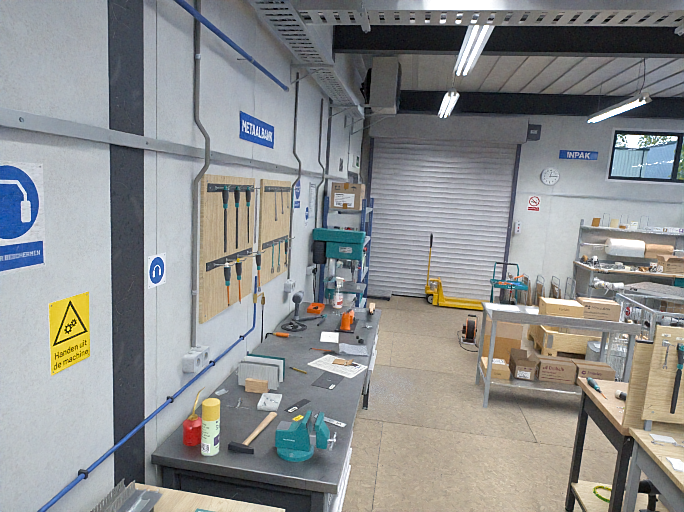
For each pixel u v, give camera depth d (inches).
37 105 43.18
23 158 42.12
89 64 49.49
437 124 293.30
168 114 66.02
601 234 297.97
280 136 121.60
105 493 58.69
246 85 94.77
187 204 73.91
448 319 272.47
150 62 60.58
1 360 41.59
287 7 85.75
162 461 65.55
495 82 266.83
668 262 270.83
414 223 316.39
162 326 69.32
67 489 50.34
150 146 60.70
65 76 46.29
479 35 134.69
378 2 84.27
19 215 42.04
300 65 124.78
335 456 67.87
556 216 302.39
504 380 162.44
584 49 169.08
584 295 297.81
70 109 47.32
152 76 61.30
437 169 308.88
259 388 86.61
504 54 174.94
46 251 45.74
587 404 103.93
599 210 297.55
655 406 79.96
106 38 51.80
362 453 128.92
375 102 223.40
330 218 183.41
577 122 292.51
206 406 64.81
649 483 97.14
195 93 72.63
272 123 113.94
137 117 58.51
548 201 301.93
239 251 96.65
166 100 65.19
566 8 79.36
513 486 118.27
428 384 178.14
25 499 45.72
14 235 41.69
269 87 109.37
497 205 305.63
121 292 58.24
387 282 325.25
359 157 301.94
